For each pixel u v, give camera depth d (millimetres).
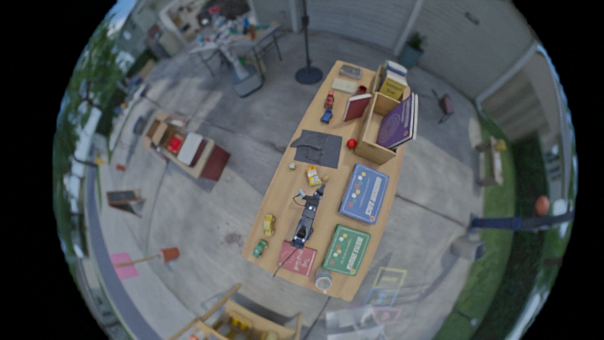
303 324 1132
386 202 745
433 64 1789
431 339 847
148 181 1588
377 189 709
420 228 1369
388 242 1355
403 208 1436
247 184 1539
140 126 1767
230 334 742
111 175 1700
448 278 1157
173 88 2158
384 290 1213
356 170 735
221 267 1306
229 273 1291
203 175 1271
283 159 816
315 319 1151
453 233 1315
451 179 1492
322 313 1172
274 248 701
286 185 780
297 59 2044
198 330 462
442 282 1155
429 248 1300
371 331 786
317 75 1839
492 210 1315
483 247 859
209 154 1203
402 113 606
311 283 650
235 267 1313
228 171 1582
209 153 1198
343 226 676
